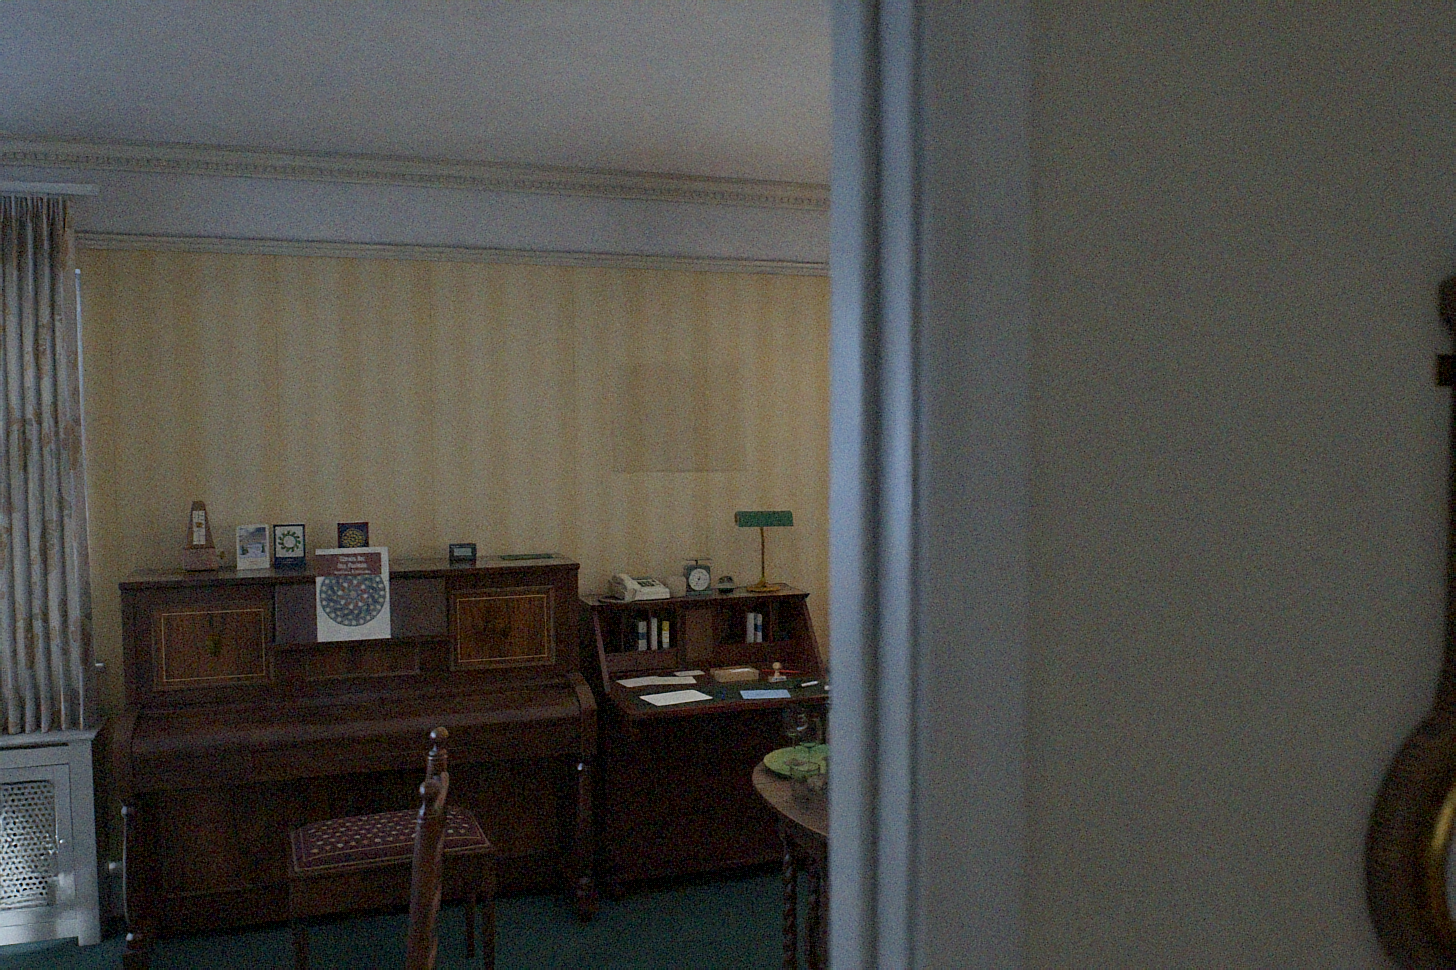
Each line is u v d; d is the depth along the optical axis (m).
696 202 4.567
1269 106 0.814
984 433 0.728
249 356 4.059
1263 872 0.849
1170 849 0.819
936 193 0.718
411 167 4.161
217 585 3.711
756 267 4.647
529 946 3.773
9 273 3.728
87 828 3.738
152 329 3.952
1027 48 0.723
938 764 0.738
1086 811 0.793
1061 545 0.775
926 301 0.722
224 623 3.738
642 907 4.081
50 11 2.614
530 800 4.119
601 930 3.894
